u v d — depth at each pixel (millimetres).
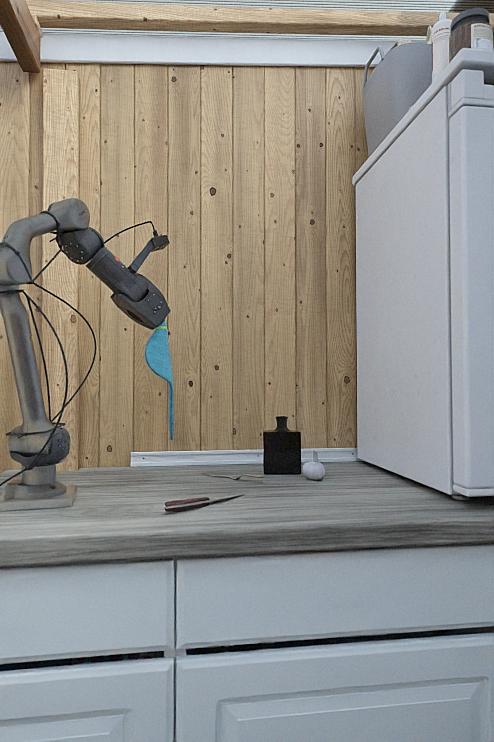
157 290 1195
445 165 1021
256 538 827
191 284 1496
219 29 1500
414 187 1149
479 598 904
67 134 1410
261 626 847
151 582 823
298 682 853
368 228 1420
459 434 965
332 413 1547
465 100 960
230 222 1518
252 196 1529
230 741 839
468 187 956
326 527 844
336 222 1566
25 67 1407
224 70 1528
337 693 870
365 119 1492
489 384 951
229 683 837
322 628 862
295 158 1555
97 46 1463
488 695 905
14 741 790
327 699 865
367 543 854
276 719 847
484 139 964
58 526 837
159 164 1492
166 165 1495
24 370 970
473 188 958
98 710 806
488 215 960
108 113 1475
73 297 1400
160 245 1199
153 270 1480
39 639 796
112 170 1472
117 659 1175
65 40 1451
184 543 810
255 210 1529
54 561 781
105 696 808
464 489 950
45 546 780
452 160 993
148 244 1190
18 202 1432
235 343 1509
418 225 1129
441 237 1032
